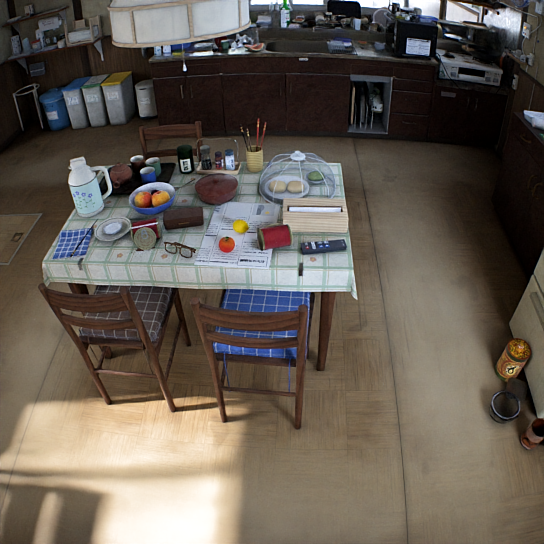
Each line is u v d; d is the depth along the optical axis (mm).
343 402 2040
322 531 1564
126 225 1856
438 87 3584
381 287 2604
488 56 3392
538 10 2596
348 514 1616
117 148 4063
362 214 3148
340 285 1693
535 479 1619
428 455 1796
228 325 1423
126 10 1185
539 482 1603
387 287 2603
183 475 1765
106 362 2223
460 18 4469
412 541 1494
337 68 3564
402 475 1734
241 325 1412
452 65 3471
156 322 1786
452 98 3638
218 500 1679
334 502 1662
